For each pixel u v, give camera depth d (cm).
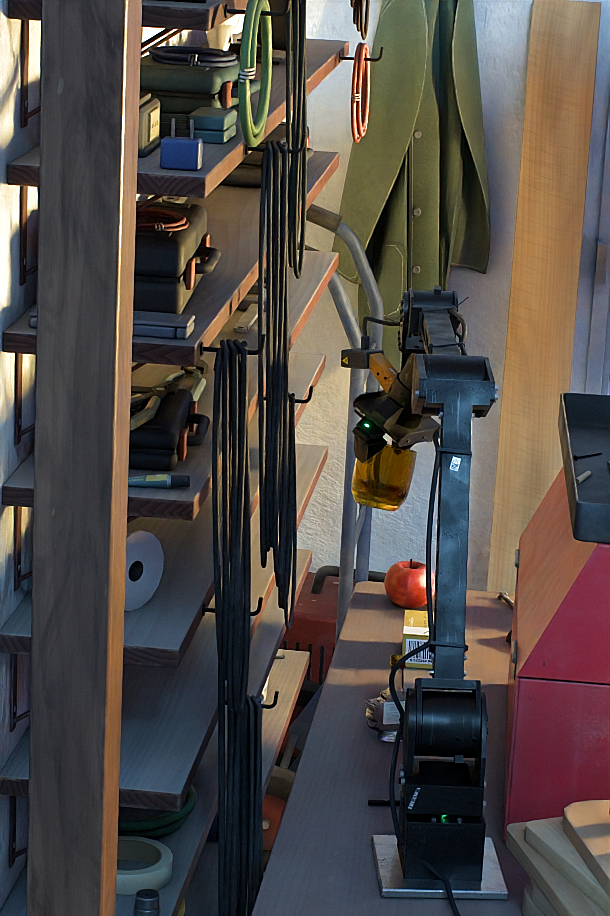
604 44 450.5
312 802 270.5
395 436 306.3
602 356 466.0
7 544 248.1
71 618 208.4
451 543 254.3
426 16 440.9
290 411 288.7
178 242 244.6
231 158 248.2
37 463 205.0
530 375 453.6
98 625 208.3
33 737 212.0
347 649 319.1
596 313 463.8
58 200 198.5
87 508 205.5
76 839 214.1
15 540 250.9
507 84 454.7
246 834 269.6
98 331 201.1
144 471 250.2
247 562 248.0
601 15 449.1
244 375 238.6
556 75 448.0
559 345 452.5
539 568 278.0
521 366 453.6
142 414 250.4
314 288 346.0
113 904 221.7
